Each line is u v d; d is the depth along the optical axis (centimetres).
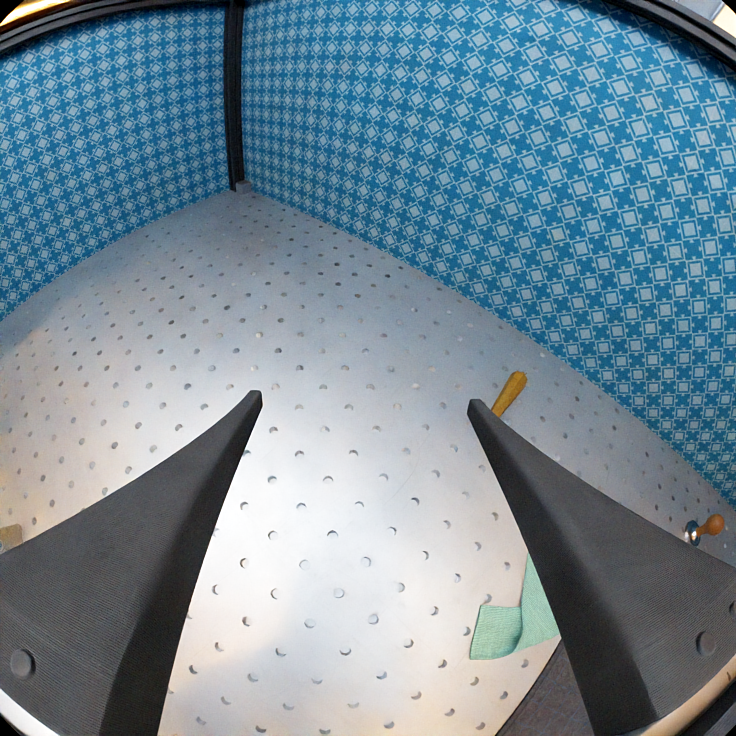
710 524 30.9
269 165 77.4
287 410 44.2
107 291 54.6
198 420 41.0
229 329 52.0
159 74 44.8
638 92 21.9
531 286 54.4
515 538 36.3
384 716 21.1
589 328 50.6
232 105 65.5
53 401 37.1
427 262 67.0
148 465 35.5
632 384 49.4
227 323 52.8
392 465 41.3
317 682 23.7
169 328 50.5
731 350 30.8
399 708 21.8
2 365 37.9
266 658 24.2
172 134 60.9
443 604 30.5
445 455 43.1
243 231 72.7
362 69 44.7
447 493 39.6
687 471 45.1
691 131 19.8
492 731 19.2
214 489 5.7
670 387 43.3
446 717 21.0
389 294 62.9
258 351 50.0
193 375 45.4
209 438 6.7
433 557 34.2
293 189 78.0
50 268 52.8
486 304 63.6
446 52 34.8
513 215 48.5
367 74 45.1
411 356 53.5
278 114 63.5
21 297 48.1
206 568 29.4
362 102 50.2
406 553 34.3
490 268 58.0
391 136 52.4
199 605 26.4
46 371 40.0
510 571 33.4
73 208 50.3
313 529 34.8
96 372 42.4
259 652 24.5
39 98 24.1
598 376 54.3
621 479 42.9
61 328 46.6
